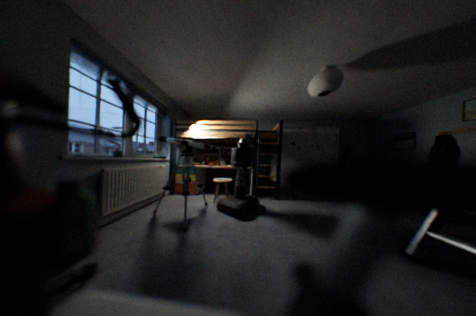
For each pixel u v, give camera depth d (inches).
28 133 27.57
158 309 7.85
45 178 30.28
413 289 23.95
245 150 57.03
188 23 36.36
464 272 28.07
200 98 80.90
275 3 31.24
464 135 64.35
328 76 46.95
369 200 3.96
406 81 59.24
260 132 80.47
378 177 3.86
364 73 54.69
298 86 65.34
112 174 43.58
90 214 9.98
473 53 43.66
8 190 6.28
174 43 42.78
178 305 8.27
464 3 30.31
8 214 5.86
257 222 48.45
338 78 46.79
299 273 7.00
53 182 31.61
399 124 91.19
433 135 74.77
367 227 5.05
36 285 6.94
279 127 78.29
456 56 45.03
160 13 34.03
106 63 43.23
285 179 5.46
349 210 5.89
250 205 55.94
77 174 36.20
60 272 25.40
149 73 58.26
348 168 4.33
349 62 48.93
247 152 57.50
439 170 3.34
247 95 75.68
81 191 9.76
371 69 52.27
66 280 22.99
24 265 6.66
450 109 69.07
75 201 9.10
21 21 26.09
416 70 52.18
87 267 25.17
